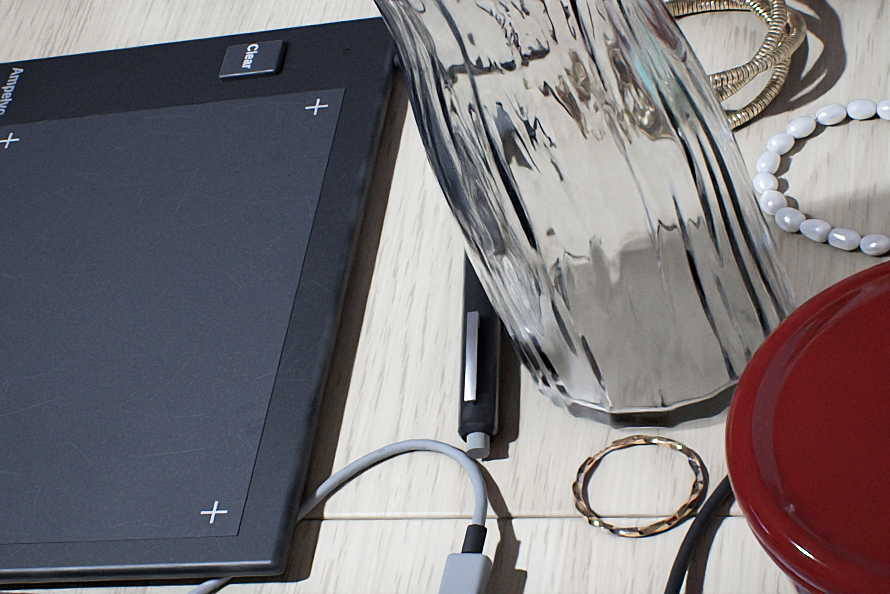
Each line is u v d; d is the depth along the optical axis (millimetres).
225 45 708
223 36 712
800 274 576
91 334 629
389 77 673
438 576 543
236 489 569
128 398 606
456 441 572
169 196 662
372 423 585
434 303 610
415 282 618
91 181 679
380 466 574
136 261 646
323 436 587
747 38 647
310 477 578
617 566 528
